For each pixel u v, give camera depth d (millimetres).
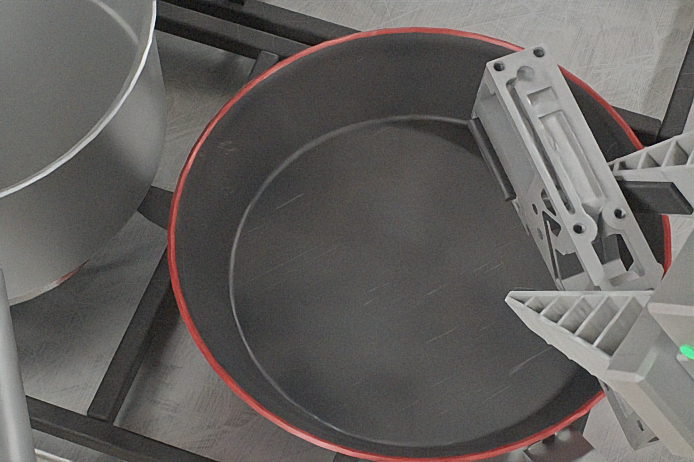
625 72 846
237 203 748
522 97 473
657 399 400
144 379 768
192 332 683
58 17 802
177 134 829
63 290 789
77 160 679
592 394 676
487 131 496
